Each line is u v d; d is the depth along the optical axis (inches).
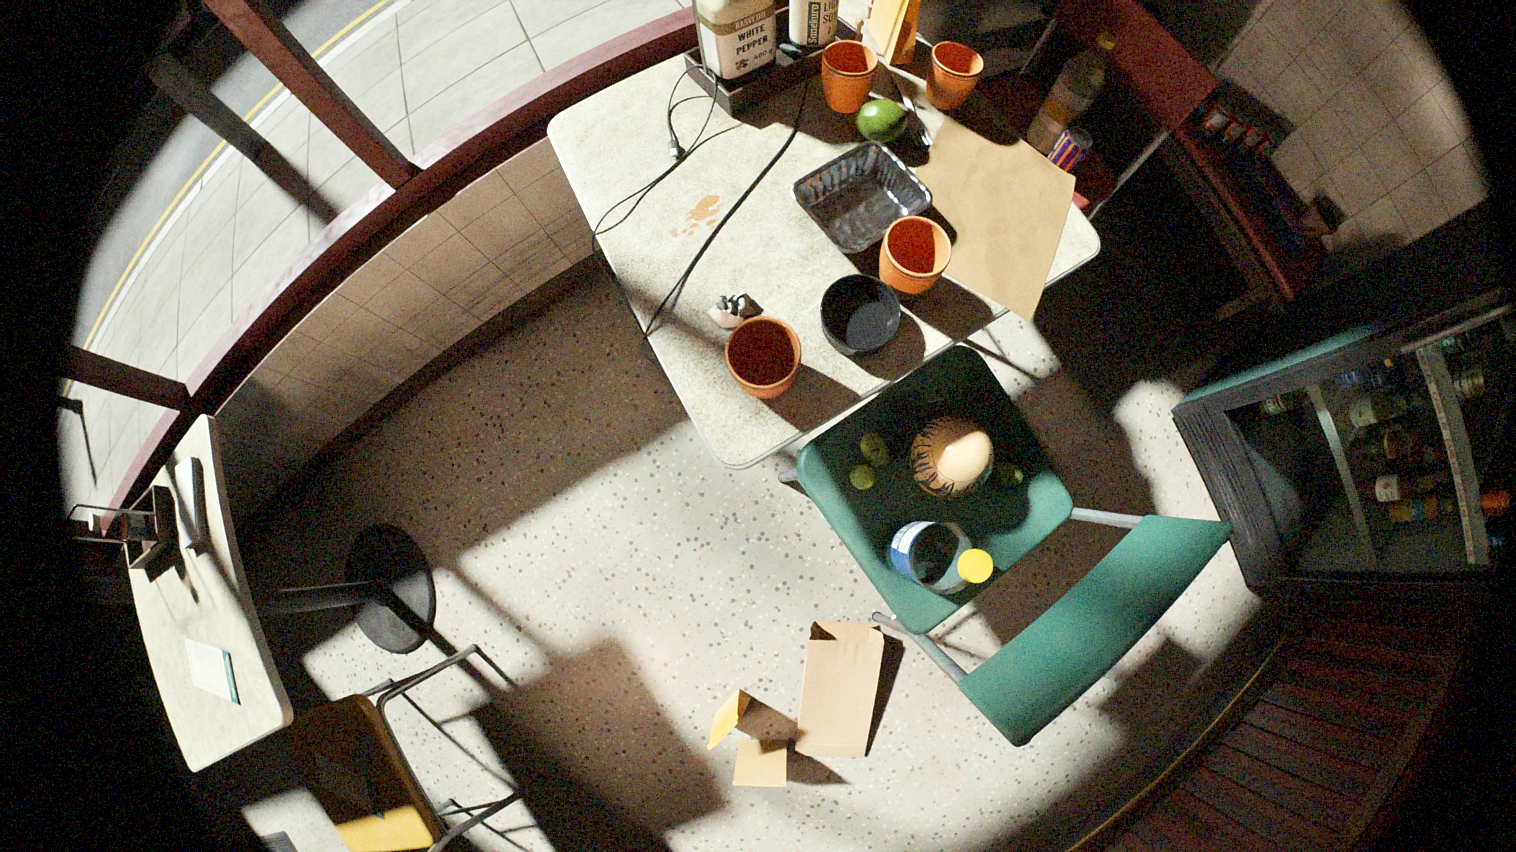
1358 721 23.12
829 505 31.77
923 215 24.49
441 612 47.26
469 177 33.72
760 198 24.63
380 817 25.42
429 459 50.72
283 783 39.60
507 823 42.08
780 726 45.85
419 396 52.19
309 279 30.91
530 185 37.71
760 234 24.21
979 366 33.65
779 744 44.69
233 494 39.02
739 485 50.73
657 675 46.75
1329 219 34.86
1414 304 19.78
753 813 43.66
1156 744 44.35
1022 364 53.51
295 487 48.23
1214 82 24.19
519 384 52.57
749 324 19.98
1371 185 28.75
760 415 22.46
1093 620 20.04
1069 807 43.13
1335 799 18.95
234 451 34.82
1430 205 22.22
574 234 46.95
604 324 53.97
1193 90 26.09
